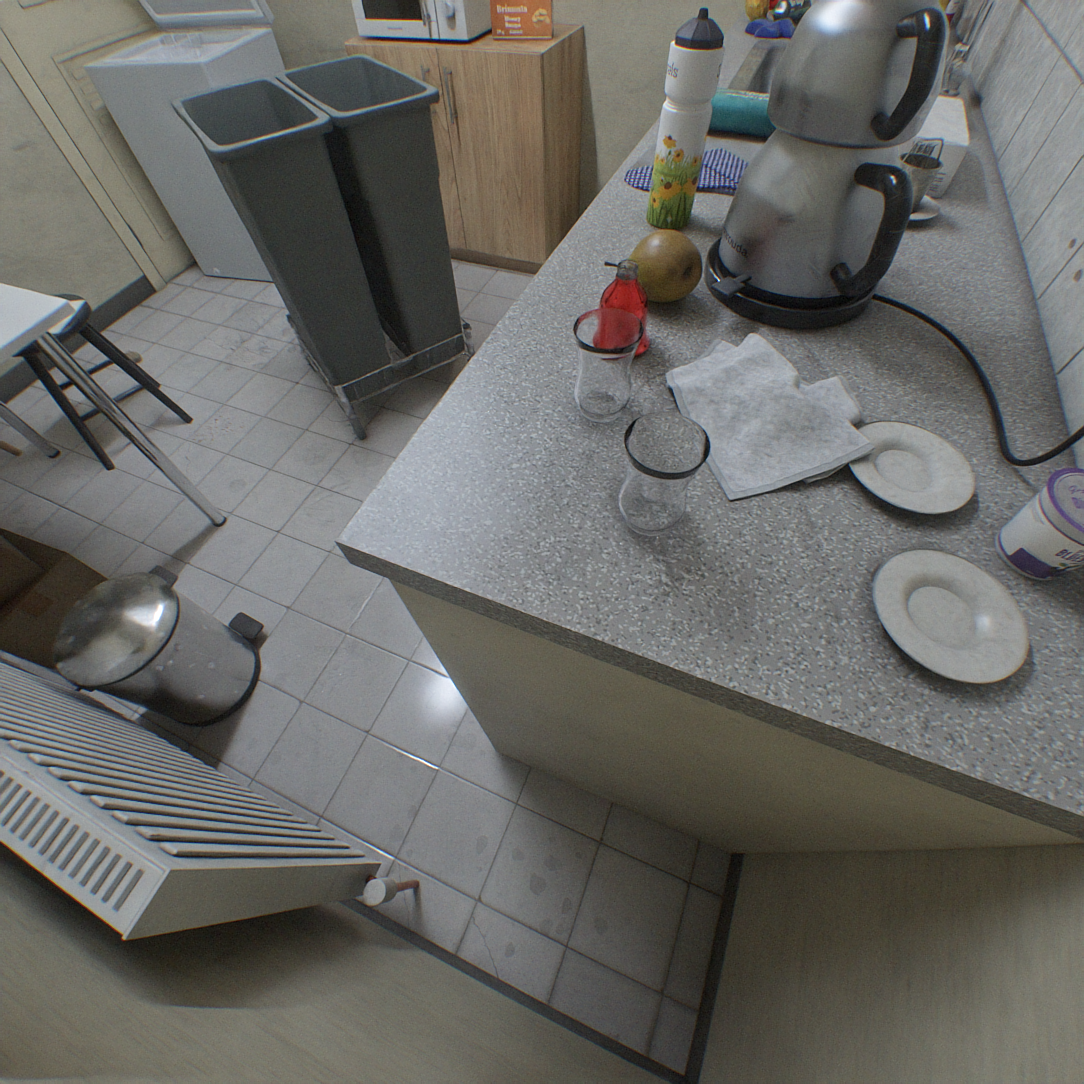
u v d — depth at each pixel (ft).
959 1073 1.146
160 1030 1.233
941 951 1.352
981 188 2.453
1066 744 1.026
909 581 1.210
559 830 3.546
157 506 5.285
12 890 1.481
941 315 1.859
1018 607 1.153
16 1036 0.983
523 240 6.984
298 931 2.333
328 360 4.996
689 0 5.329
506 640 1.481
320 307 4.547
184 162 6.319
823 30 1.287
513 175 6.316
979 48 3.442
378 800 3.684
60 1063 0.978
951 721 1.064
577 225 2.298
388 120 3.793
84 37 5.802
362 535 1.380
